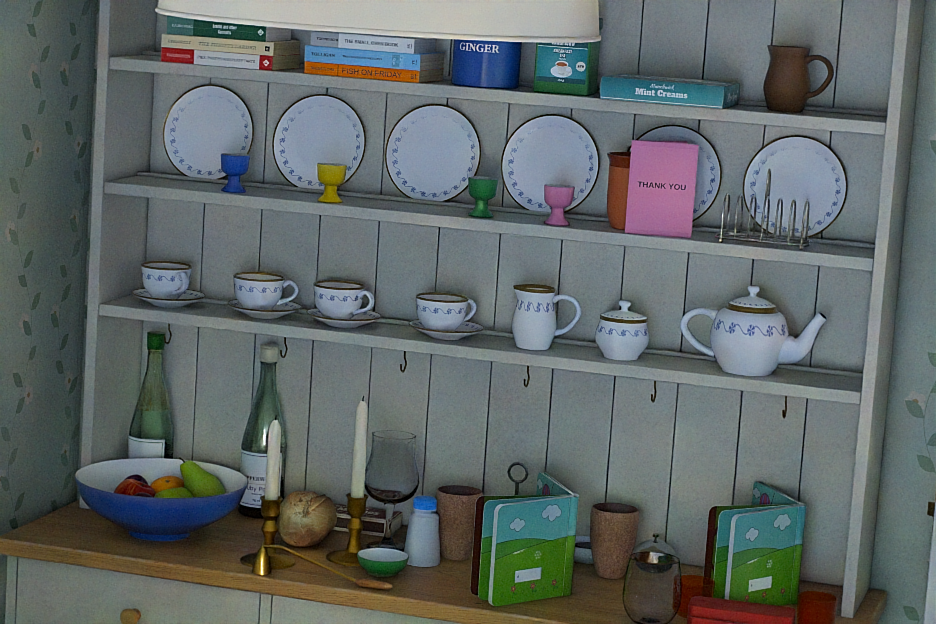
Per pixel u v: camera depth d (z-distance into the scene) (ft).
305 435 13.685
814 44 12.543
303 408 13.666
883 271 11.984
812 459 12.838
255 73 12.844
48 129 13.411
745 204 12.649
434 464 13.477
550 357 12.569
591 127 12.954
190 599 12.518
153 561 12.486
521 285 12.802
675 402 13.020
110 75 13.125
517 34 5.582
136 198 13.629
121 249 13.508
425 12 5.475
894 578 12.904
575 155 12.966
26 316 13.399
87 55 13.786
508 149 13.037
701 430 12.997
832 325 12.711
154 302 13.258
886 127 11.887
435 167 13.180
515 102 12.442
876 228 12.575
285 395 13.688
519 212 12.958
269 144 13.515
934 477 12.769
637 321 12.536
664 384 13.023
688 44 12.739
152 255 13.817
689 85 12.117
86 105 13.844
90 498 12.714
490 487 13.397
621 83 12.218
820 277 12.696
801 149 12.617
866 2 12.436
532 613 11.971
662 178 12.327
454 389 13.383
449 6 5.491
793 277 12.738
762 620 11.749
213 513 12.728
